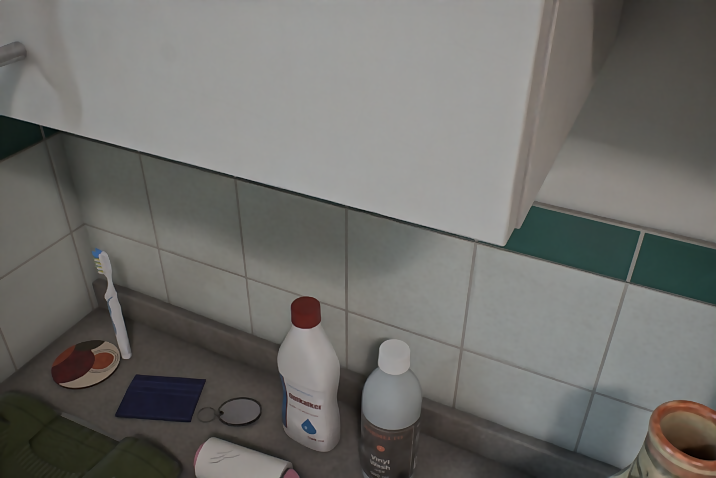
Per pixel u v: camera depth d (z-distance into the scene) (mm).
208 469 741
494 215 265
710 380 624
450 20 232
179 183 825
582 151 575
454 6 229
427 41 240
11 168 827
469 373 764
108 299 875
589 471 734
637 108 535
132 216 904
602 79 536
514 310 688
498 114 242
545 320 676
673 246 573
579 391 704
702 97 508
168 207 859
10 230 850
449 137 256
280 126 292
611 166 570
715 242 562
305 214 754
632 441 706
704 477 463
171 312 953
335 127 278
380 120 266
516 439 765
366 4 243
